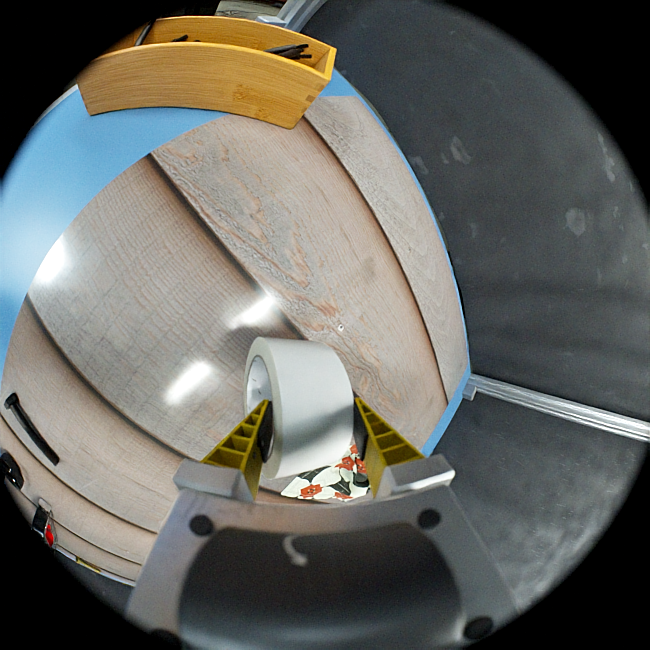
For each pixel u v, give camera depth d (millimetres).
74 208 56
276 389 92
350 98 165
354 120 176
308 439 88
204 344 141
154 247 108
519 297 267
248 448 68
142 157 80
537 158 85
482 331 401
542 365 279
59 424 59
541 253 176
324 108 152
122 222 88
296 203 162
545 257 173
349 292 208
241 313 154
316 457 93
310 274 181
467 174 191
